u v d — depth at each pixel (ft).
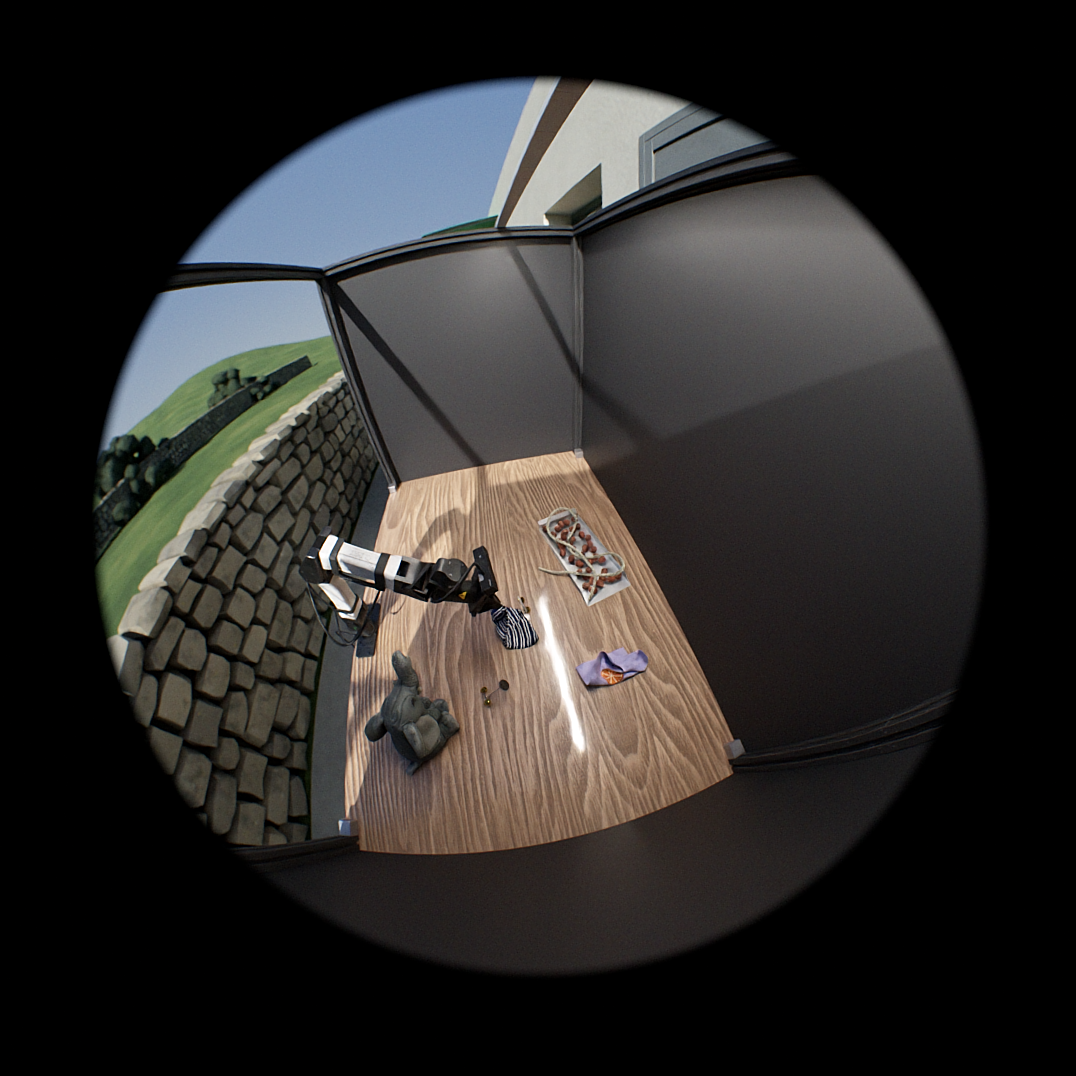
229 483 3.360
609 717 2.066
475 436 4.410
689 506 2.181
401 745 1.616
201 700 1.929
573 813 1.536
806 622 1.149
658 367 2.117
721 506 1.791
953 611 0.386
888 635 0.665
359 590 5.983
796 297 0.790
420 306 2.872
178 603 1.966
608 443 3.619
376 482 9.206
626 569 3.148
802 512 1.134
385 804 1.526
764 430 1.277
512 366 3.749
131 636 1.310
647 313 1.996
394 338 3.065
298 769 3.156
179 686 1.614
